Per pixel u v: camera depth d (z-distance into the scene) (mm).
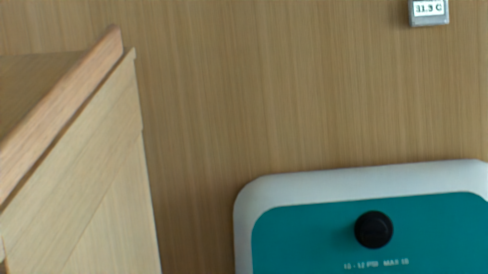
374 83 1561
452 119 1588
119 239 941
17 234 664
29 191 689
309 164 1592
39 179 712
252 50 1531
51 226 737
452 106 1582
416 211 1515
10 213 649
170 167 1576
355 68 1551
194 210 1600
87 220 832
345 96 1563
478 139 1601
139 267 1014
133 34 1510
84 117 839
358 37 1537
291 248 1508
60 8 1490
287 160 1587
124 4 1496
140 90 1536
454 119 1588
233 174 1587
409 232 1517
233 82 1543
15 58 1024
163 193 1587
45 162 728
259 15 1516
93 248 850
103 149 900
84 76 857
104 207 895
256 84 1547
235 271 1537
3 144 662
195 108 1551
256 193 1511
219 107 1553
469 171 1531
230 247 1623
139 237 1023
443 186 1517
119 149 959
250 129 1567
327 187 1513
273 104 1558
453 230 1521
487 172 1538
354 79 1556
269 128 1569
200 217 1604
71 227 786
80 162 824
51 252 732
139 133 1050
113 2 1493
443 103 1579
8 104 866
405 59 1553
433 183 1517
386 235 1498
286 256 1509
